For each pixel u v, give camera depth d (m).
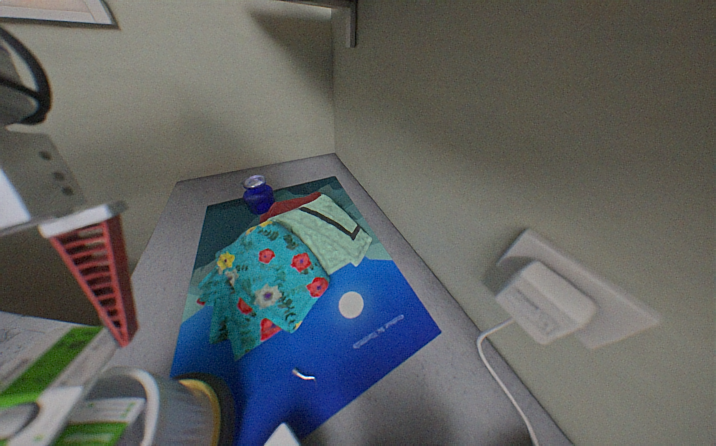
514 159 0.196
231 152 0.576
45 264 0.516
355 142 0.546
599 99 0.139
